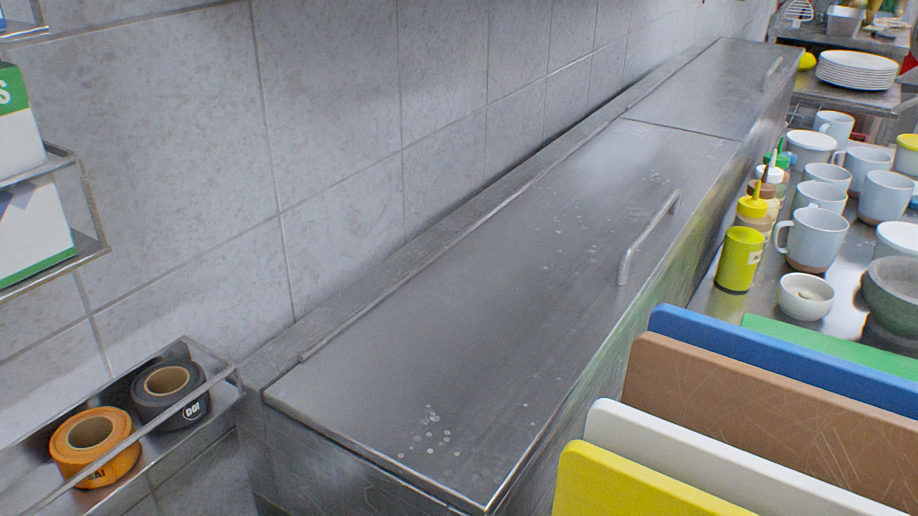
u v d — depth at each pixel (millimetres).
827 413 449
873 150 1443
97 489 456
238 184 575
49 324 458
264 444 595
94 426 482
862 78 2221
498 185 931
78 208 453
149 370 527
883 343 985
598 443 457
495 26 881
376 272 728
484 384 567
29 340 448
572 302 676
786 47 1725
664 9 1541
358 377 574
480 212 857
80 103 433
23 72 395
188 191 531
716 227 1135
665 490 381
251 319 638
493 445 506
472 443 508
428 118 806
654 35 1529
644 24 1440
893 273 1022
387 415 534
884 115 2087
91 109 441
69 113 428
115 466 458
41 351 458
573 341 619
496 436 514
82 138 441
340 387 562
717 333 522
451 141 869
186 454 612
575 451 408
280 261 651
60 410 484
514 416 534
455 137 875
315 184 663
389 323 643
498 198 894
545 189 916
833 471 466
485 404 546
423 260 736
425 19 741
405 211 822
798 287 1091
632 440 438
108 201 472
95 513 538
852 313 1058
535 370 583
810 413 457
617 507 408
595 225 823
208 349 545
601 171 972
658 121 1173
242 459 685
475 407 542
